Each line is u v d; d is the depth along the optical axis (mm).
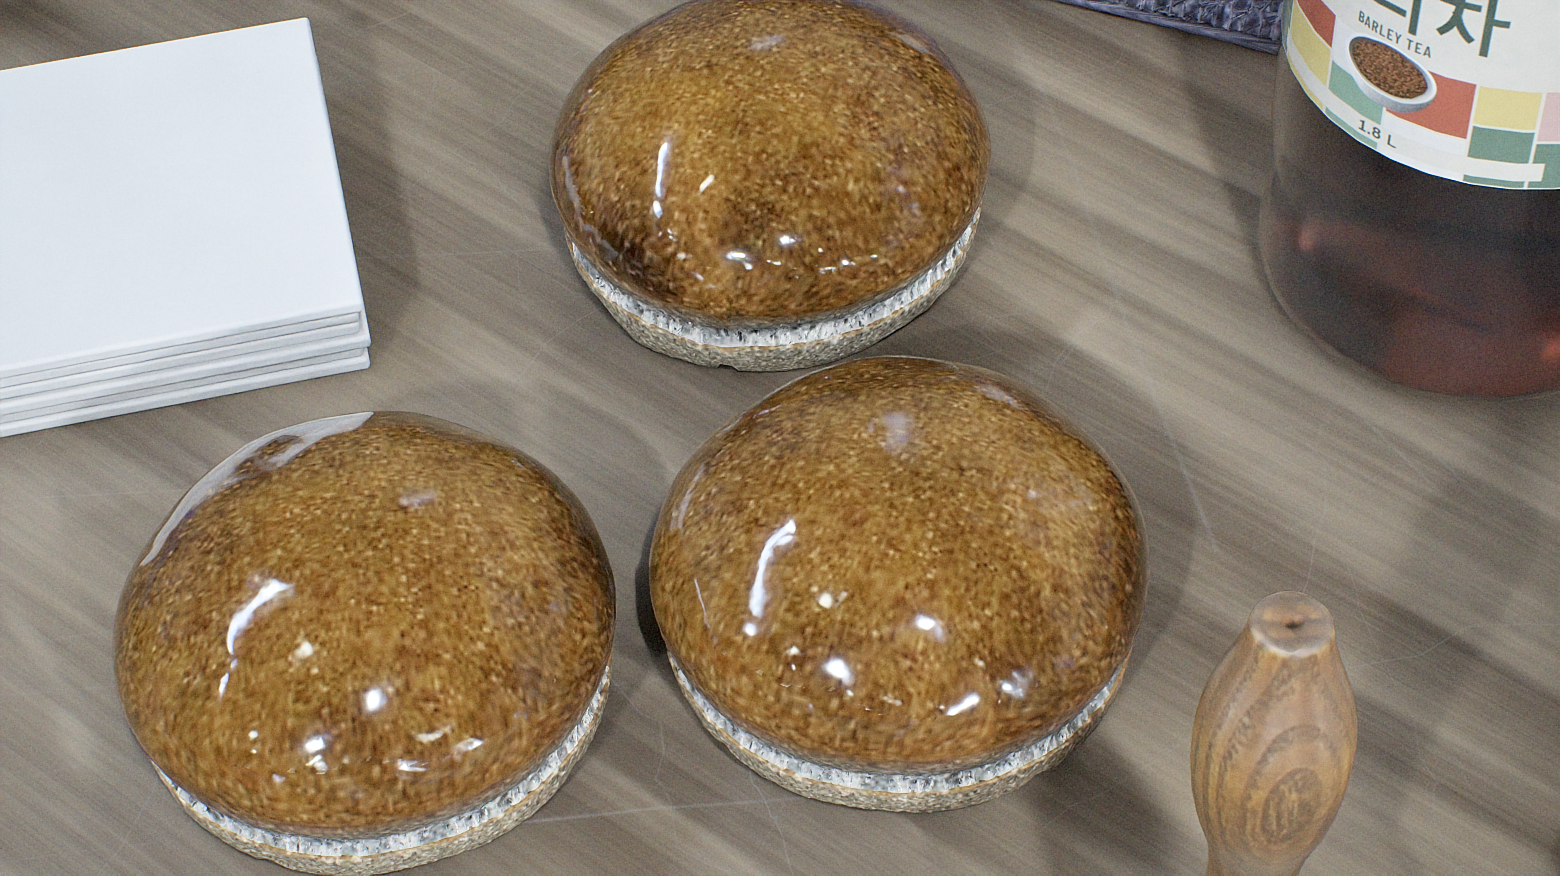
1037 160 756
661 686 653
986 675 601
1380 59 631
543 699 608
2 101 748
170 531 629
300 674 597
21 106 746
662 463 695
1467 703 643
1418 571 667
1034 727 608
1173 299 723
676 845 627
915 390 635
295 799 596
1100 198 746
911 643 601
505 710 603
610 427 703
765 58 701
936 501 612
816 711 603
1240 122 762
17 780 643
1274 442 693
